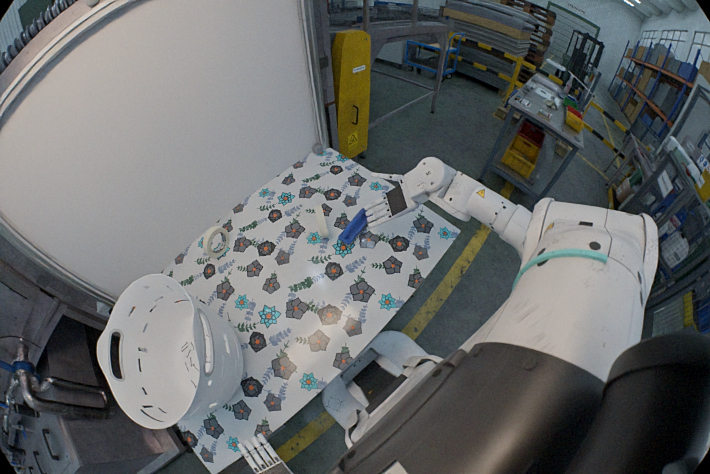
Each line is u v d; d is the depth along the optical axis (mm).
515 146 1918
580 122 1195
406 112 2688
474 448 50
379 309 689
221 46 473
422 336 1336
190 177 677
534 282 103
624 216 112
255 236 839
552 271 96
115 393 273
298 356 616
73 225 362
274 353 619
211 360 393
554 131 1172
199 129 602
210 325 448
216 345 432
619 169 1771
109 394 617
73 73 171
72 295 491
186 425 461
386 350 969
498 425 53
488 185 1997
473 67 3185
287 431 1031
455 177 492
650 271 76
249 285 736
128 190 501
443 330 1347
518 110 1298
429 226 842
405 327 1372
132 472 482
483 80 3250
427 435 67
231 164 787
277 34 569
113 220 494
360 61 1188
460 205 480
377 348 975
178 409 410
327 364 604
